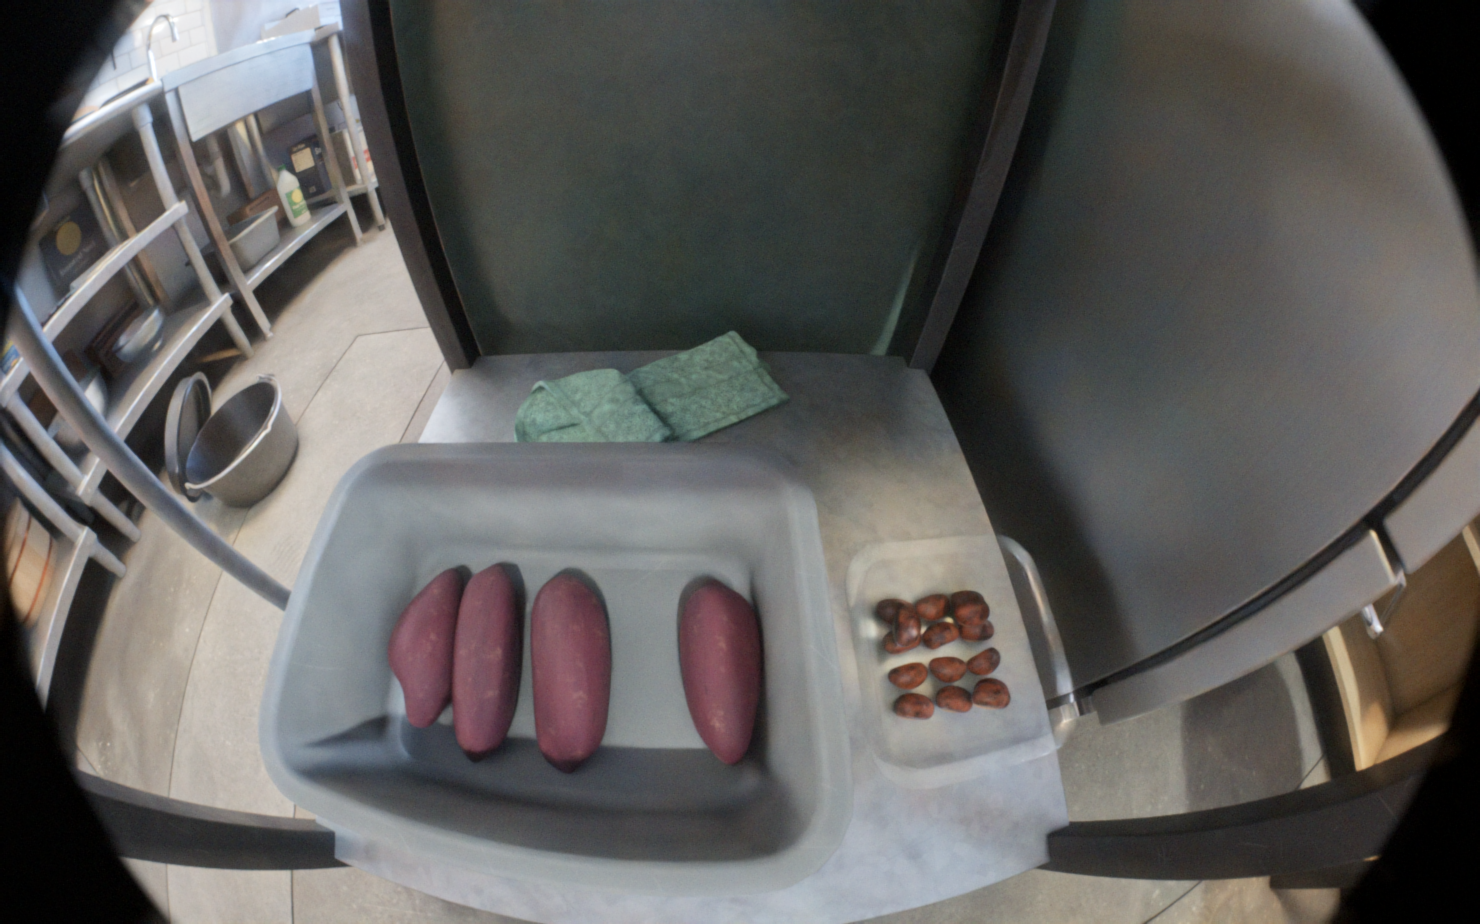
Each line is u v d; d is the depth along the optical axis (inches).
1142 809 14.07
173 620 14.48
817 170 16.21
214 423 21.44
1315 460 5.28
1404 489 2.87
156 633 13.20
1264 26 3.07
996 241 18.95
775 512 11.91
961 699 11.03
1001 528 19.64
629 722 11.02
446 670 9.83
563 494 12.32
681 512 13.10
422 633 10.00
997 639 13.18
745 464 11.96
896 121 14.48
